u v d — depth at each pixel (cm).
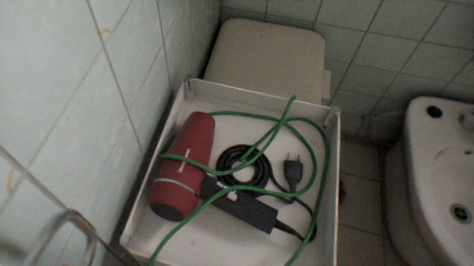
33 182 30.8
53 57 29.6
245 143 66.7
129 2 42.3
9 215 28.1
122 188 53.5
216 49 100.1
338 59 113.2
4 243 28.2
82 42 33.7
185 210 52.7
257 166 63.3
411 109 108.8
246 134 67.9
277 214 54.2
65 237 38.4
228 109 71.6
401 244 113.0
